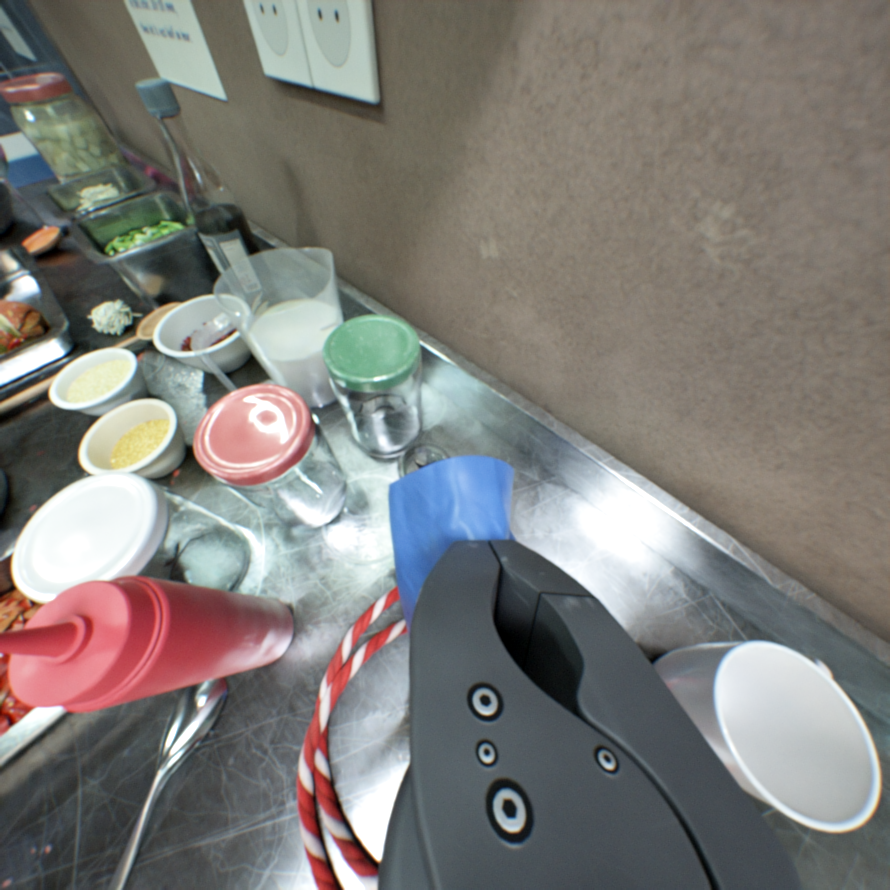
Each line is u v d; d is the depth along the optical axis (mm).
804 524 216
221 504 323
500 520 169
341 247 409
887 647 202
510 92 180
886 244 123
